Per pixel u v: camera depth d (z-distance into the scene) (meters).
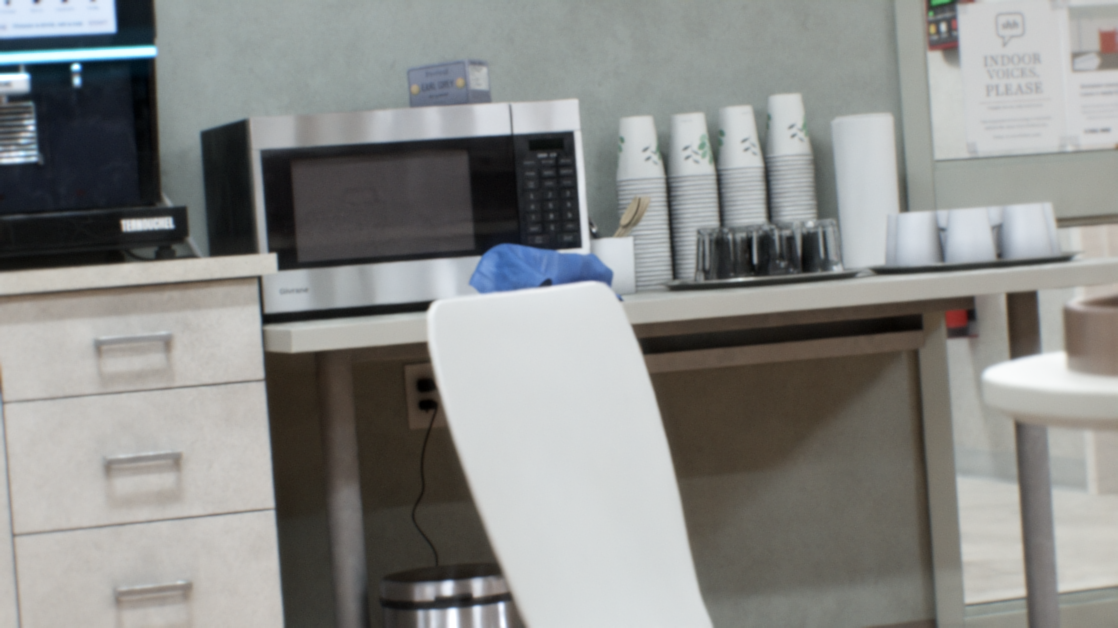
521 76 4.994
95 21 4.331
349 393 4.444
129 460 4.126
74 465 4.130
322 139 4.438
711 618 5.118
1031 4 5.351
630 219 4.666
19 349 4.103
